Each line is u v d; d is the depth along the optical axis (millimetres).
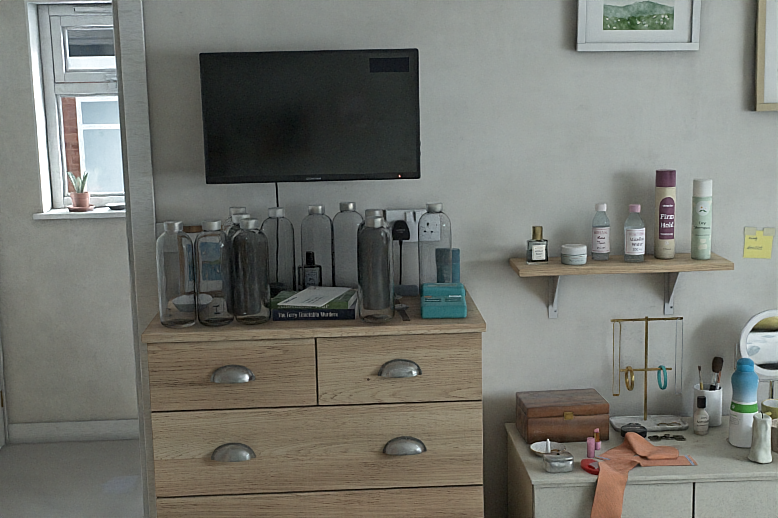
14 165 5221
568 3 2975
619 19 2966
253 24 2947
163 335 2602
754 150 3063
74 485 4861
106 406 5432
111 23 5293
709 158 3061
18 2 5101
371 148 2890
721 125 3048
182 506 2685
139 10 2915
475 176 3041
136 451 5270
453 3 2961
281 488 2689
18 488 4845
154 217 3008
